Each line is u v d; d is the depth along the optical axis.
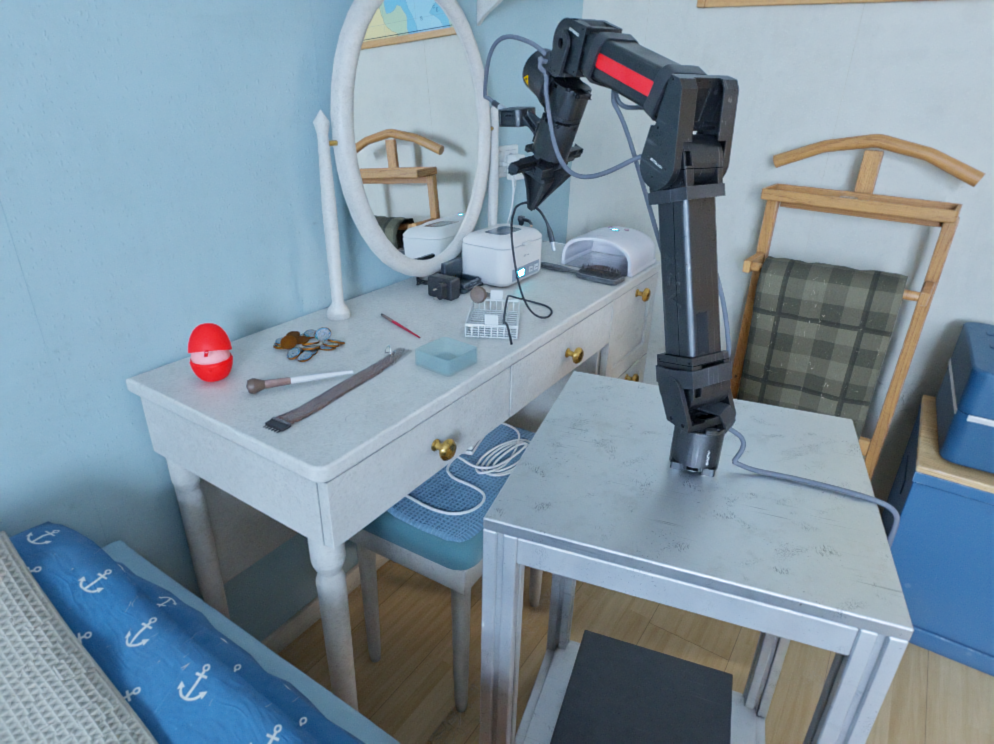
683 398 0.740
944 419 1.388
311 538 0.828
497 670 0.794
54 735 0.594
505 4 1.508
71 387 0.900
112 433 0.967
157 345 0.992
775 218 1.598
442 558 1.095
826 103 1.565
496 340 1.115
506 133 1.650
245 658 0.694
